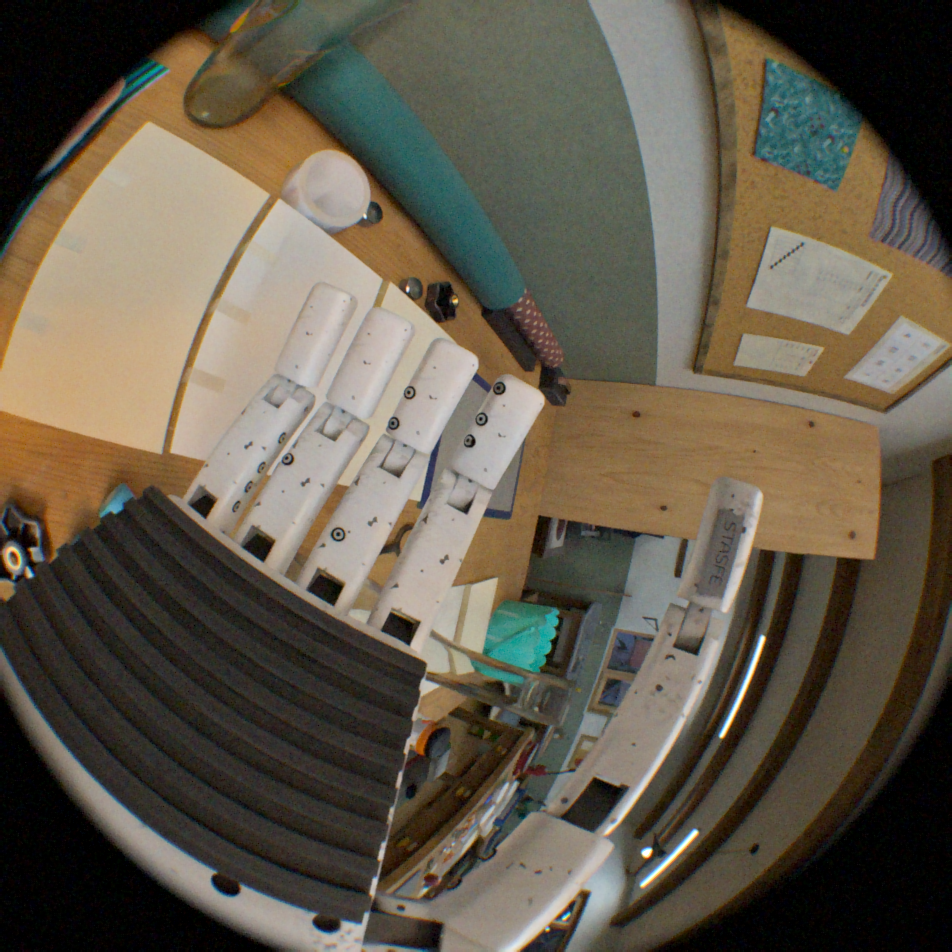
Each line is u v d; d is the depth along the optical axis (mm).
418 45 146
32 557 64
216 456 75
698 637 57
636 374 892
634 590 3391
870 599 791
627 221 385
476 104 238
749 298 412
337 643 56
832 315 316
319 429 90
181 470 186
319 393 274
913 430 381
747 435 764
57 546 88
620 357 824
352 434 91
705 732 2308
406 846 748
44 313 55
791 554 1894
